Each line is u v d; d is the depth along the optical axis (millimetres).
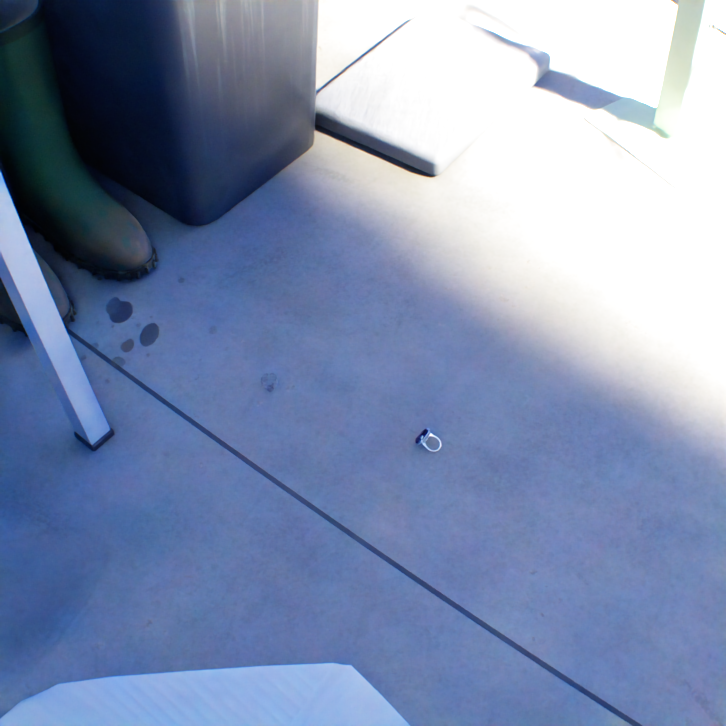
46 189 1389
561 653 1094
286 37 1368
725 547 1165
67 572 1162
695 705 1049
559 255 1446
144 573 1162
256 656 1100
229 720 1055
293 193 1529
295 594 1145
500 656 1095
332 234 1477
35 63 1257
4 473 1244
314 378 1325
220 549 1180
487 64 1650
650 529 1184
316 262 1445
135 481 1237
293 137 1526
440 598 1139
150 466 1249
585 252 1449
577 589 1140
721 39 1769
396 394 1308
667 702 1053
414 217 1495
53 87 1309
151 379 1328
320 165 1565
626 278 1419
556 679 1076
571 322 1373
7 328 1385
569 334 1361
